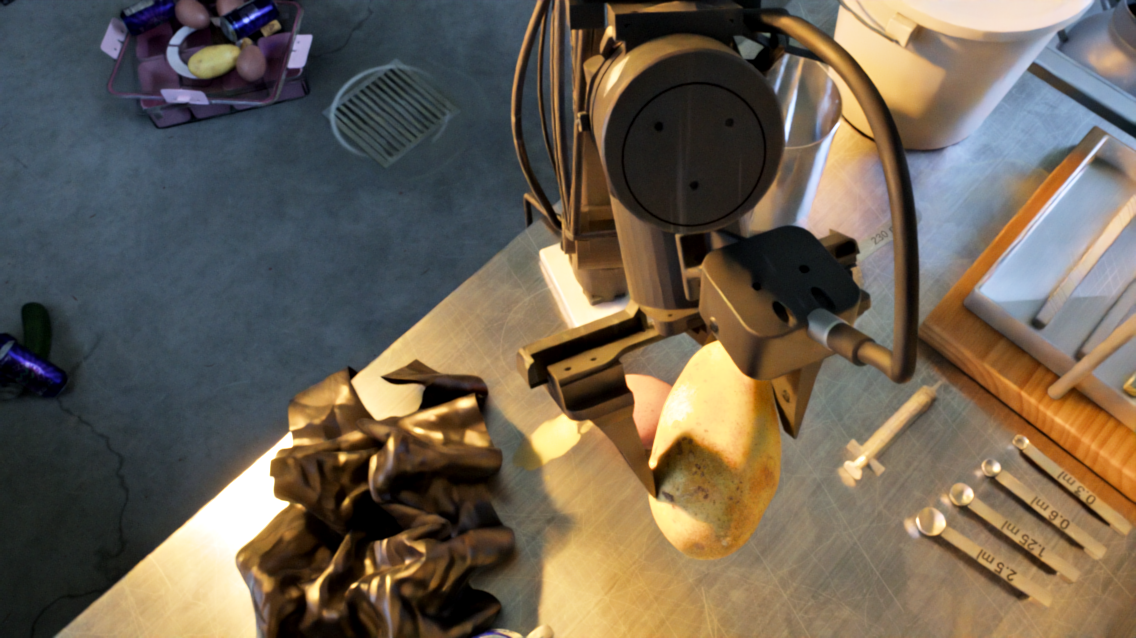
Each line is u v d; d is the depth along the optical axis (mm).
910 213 275
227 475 1696
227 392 1769
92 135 2038
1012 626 726
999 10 760
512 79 2129
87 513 1660
